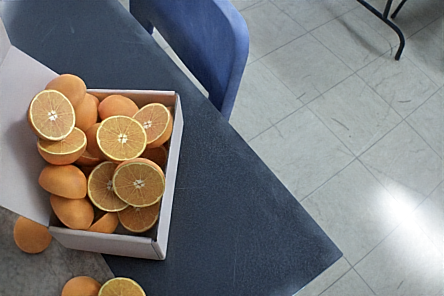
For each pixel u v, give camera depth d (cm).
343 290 126.9
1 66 54.2
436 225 136.3
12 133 53.3
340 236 136.6
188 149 69.7
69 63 80.8
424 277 126.8
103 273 58.8
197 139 70.7
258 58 177.2
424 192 143.3
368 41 182.5
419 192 143.4
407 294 124.3
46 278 58.1
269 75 172.3
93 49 82.4
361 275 129.1
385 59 176.8
